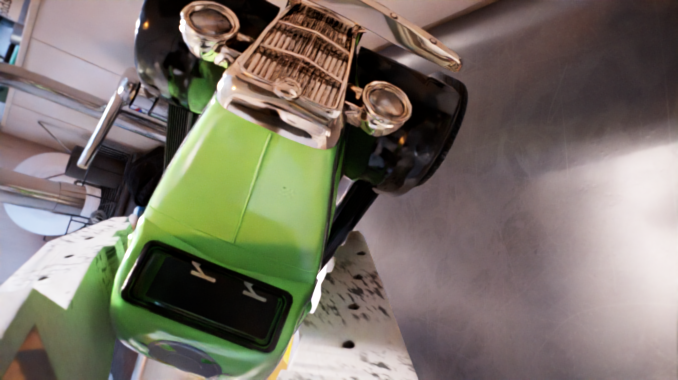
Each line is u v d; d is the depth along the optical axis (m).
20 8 0.551
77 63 0.619
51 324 0.068
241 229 0.076
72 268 0.090
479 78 0.326
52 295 0.080
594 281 0.226
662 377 0.193
